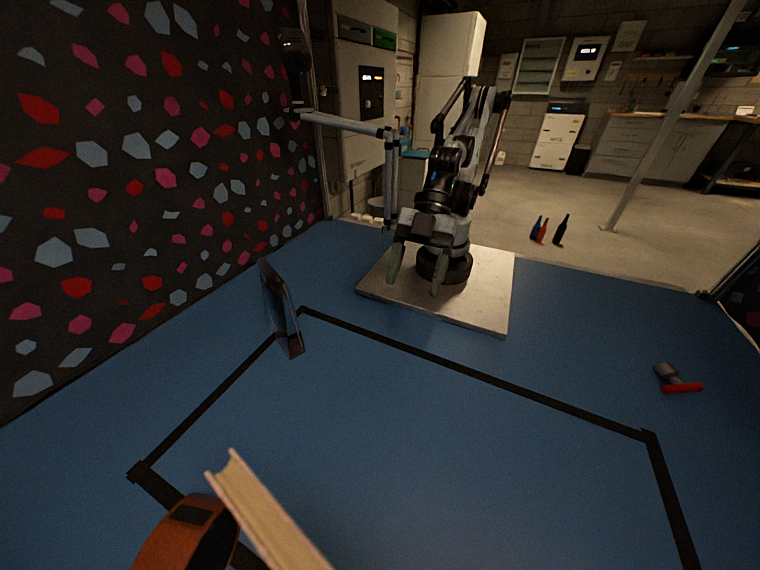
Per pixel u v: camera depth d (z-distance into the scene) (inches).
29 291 16.53
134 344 22.23
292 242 36.65
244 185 28.47
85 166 17.42
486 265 30.66
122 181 19.30
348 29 46.60
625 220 114.74
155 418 17.30
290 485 14.41
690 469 15.03
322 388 19.02
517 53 159.75
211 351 21.66
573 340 22.61
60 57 15.37
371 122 62.14
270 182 31.67
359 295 27.43
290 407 17.90
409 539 12.70
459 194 23.58
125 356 21.25
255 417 17.36
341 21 44.60
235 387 19.08
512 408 17.85
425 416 17.42
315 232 39.14
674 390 18.21
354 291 27.96
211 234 26.42
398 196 114.38
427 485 14.42
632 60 144.35
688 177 145.16
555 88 163.62
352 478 14.67
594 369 20.31
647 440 16.24
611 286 28.69
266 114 28.74
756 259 23.68
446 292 26.67
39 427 16.84
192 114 22.37
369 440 16.24
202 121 23.23
